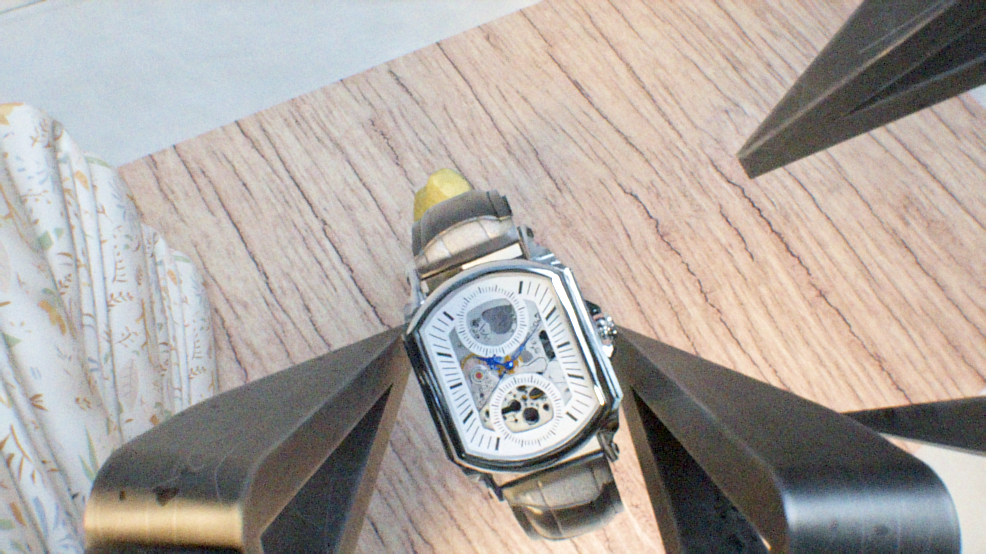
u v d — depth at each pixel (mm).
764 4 541
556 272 123
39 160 221
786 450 75
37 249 191
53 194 220
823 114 104
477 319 129
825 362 409
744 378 102
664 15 518
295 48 452
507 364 125
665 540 109
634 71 488
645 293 410
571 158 446
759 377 398
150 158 399
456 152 434
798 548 67
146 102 416
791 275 432
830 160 480
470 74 464
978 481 391
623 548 344
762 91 499
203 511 70
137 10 446
